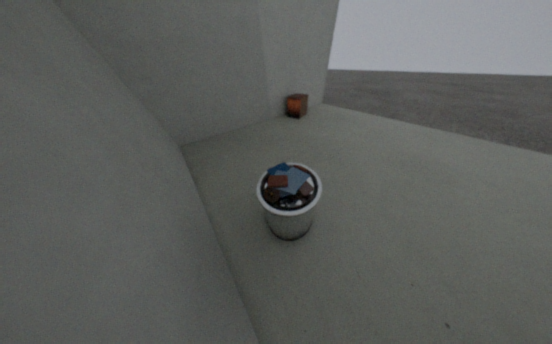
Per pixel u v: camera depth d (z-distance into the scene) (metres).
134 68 1.112
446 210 0.951
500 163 1.417
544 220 0.895
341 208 0.958
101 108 0.512
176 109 1.449
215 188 1.104
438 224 0.867
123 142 0.503
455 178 1.223
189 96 1.471
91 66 0.683
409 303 0.578
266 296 0.592
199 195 1.044
